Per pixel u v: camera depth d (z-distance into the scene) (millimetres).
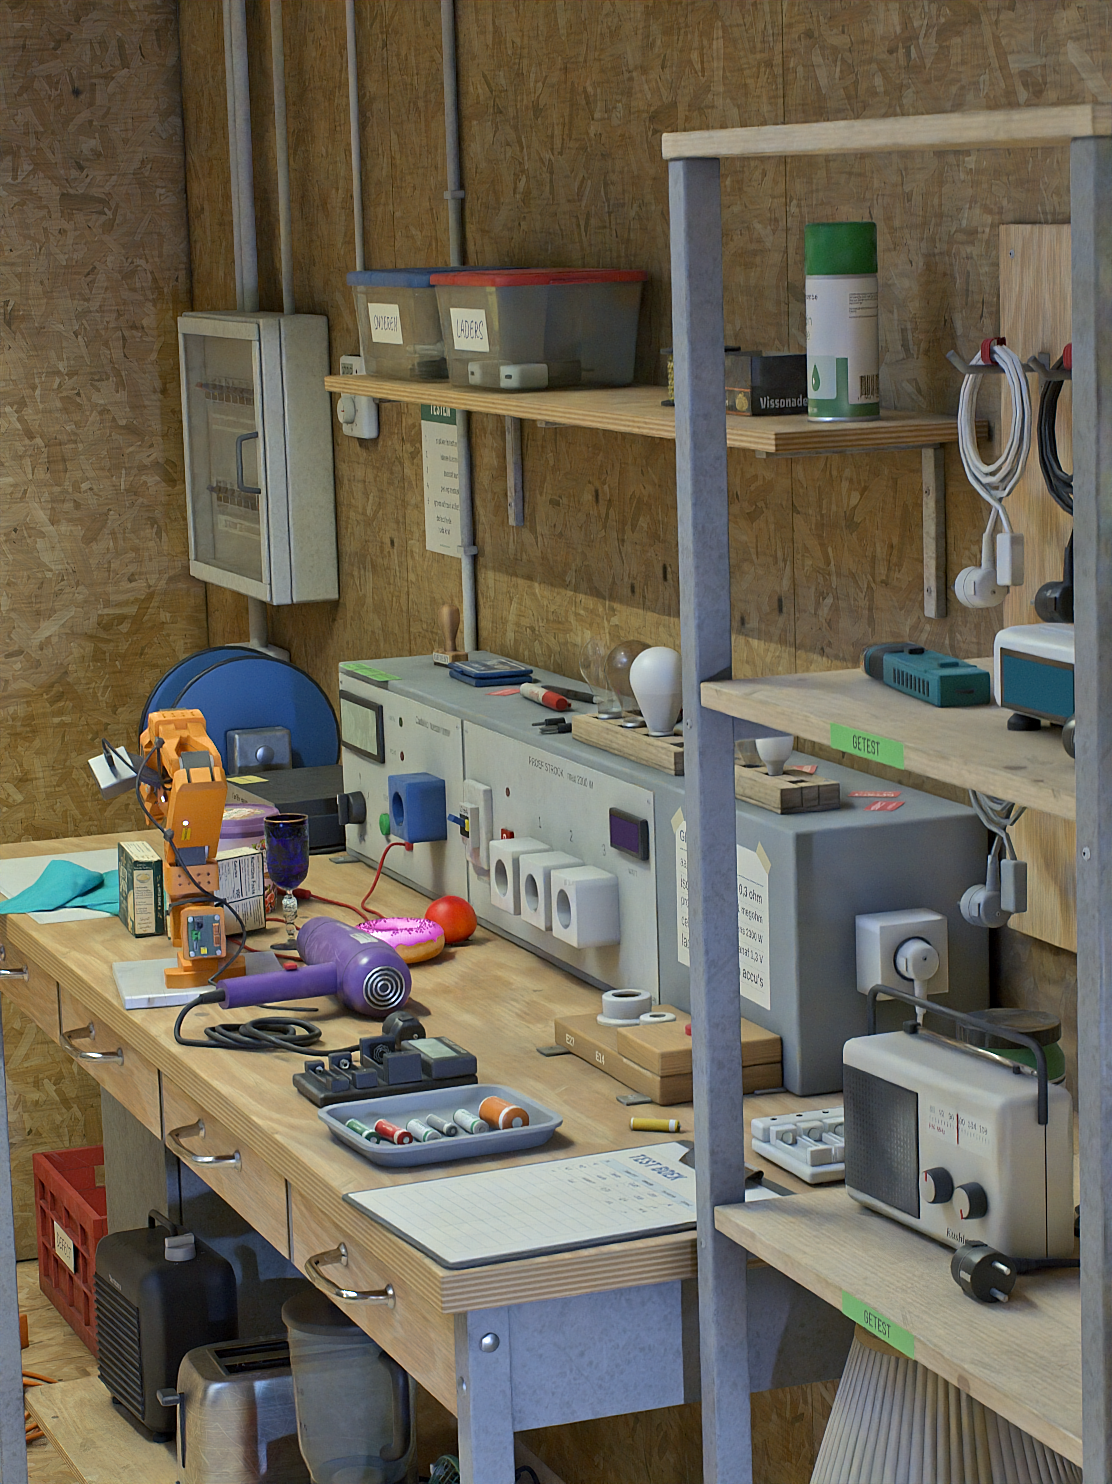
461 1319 2688
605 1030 3263
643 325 3814
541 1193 2818
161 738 3593
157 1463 4255
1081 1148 2094
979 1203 2444
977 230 3082
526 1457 4233
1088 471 2016
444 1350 2754
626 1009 3276
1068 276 2916
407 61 4470
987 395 3091
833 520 3408
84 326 5483
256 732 4642
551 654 4168
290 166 4983
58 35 5408
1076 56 2897
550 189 4040
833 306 3091
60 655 5540
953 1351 2300
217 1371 4004
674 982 3350
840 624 3413
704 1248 2664
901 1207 2553
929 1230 2524
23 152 5413
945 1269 2473
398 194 4549
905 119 2186
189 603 5604
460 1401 2707
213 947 3550
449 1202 2801
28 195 5424
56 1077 5632
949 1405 2514
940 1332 2339
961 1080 2480
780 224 3463
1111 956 2054
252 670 4684
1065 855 3006
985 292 3078
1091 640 2030
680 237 2540
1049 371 2808
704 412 2556
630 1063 3145
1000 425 3073
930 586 3199
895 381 3257
